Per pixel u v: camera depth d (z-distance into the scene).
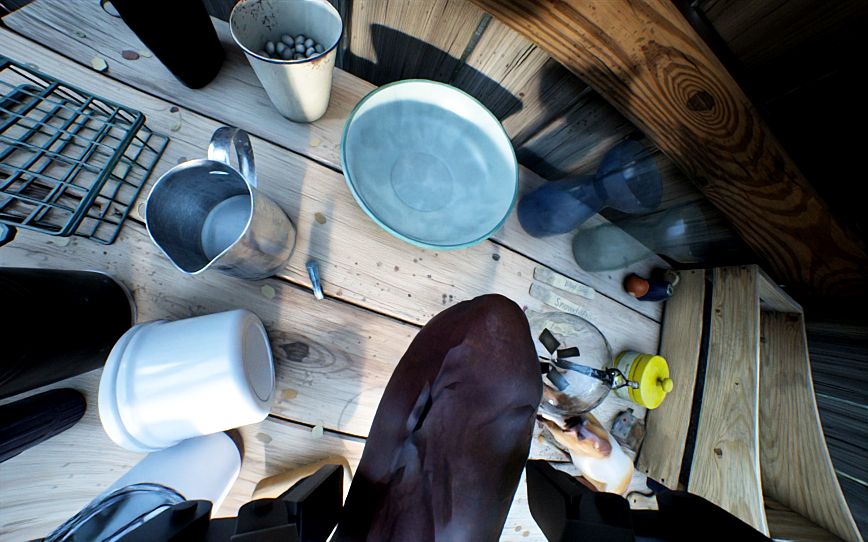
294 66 0.183
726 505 0.265
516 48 0.247
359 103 0.228
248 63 0.259
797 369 0.372
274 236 0.196
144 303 0.203
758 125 0.185
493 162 0.304
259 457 0.220
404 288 0.290
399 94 0.258
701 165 0.250
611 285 0.406
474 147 0.312
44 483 0.166
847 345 0.394
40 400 0.158
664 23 0.151
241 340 0.166
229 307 0.230
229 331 0.162
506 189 0.287
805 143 0.211
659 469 0.343
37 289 0.132
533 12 0.181
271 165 0.258
